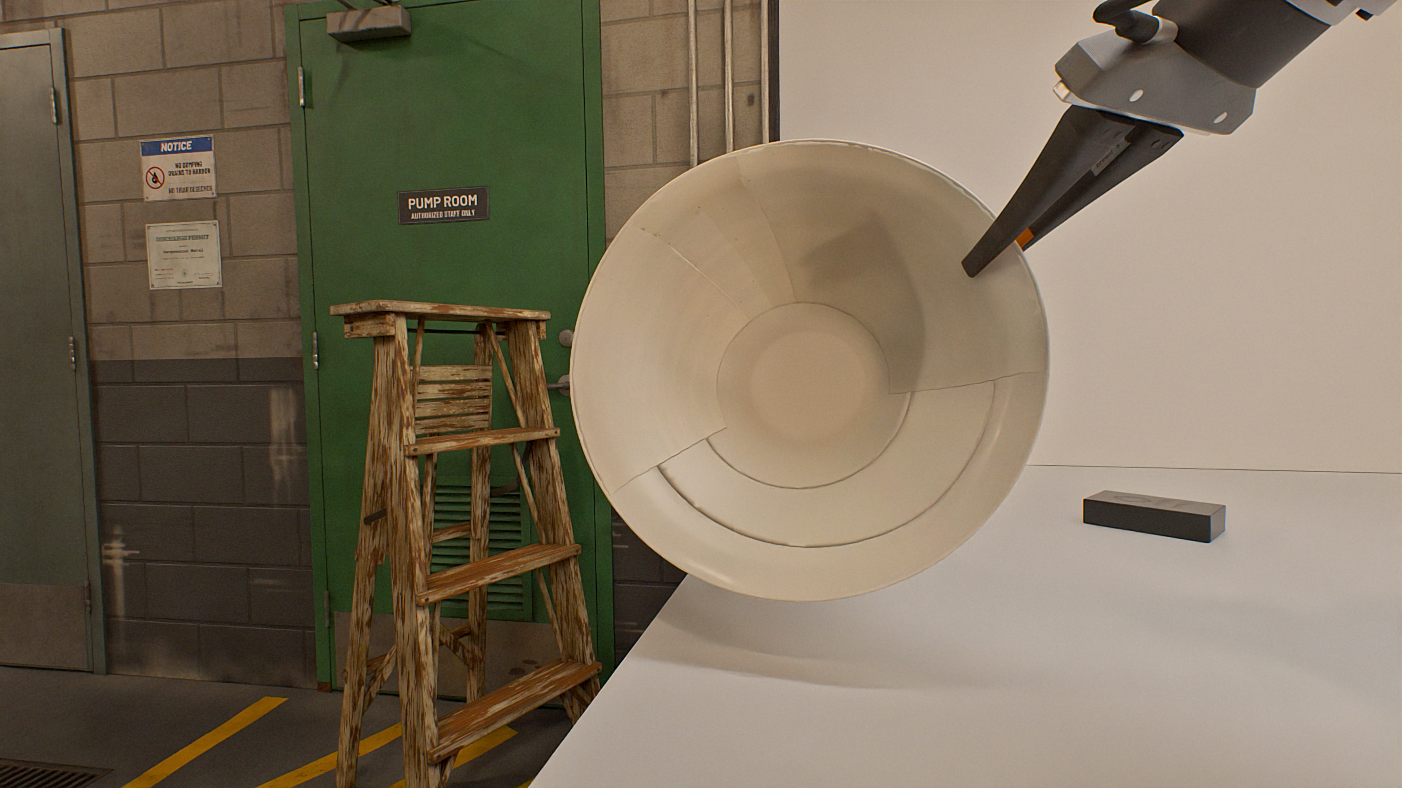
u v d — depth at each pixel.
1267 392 1.103
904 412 0.465
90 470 2.230
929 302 0.450
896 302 0.473
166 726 1.934
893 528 0.410
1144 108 0.306
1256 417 1.108
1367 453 1.076
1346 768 0.315
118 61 2.131
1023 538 0.712
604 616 1.922
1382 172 1.051
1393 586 0.557
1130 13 0.269
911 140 1.211
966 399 0.421
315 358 2.040
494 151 1.906
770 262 0.503
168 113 2.108
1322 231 1.073
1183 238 1.119
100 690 2.162
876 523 0.420
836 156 0.450
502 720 1.393
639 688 0.397
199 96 2.084
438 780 1.287
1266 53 0.275
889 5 1.207
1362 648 0.441
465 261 1.941
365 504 1.526
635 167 1.841
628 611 1.918
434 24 1.917
